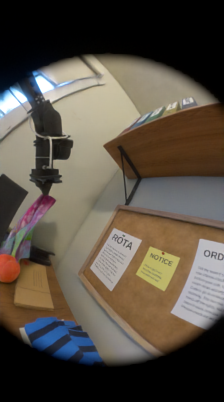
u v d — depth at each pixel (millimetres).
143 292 219
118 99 661
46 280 283
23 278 215
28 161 394
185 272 184
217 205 209
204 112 121
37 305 161
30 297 170
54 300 225
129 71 456
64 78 316
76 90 410
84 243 530
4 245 217
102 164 685
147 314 173
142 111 837
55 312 182
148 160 390
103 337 184
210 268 146
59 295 261
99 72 405
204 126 151
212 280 128
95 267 374
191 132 190
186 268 188
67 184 554
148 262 264
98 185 692
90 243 500
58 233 558
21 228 243
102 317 238
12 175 356
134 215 402
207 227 199
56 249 558
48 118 176
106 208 579
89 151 603
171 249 242
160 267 233
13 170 354
